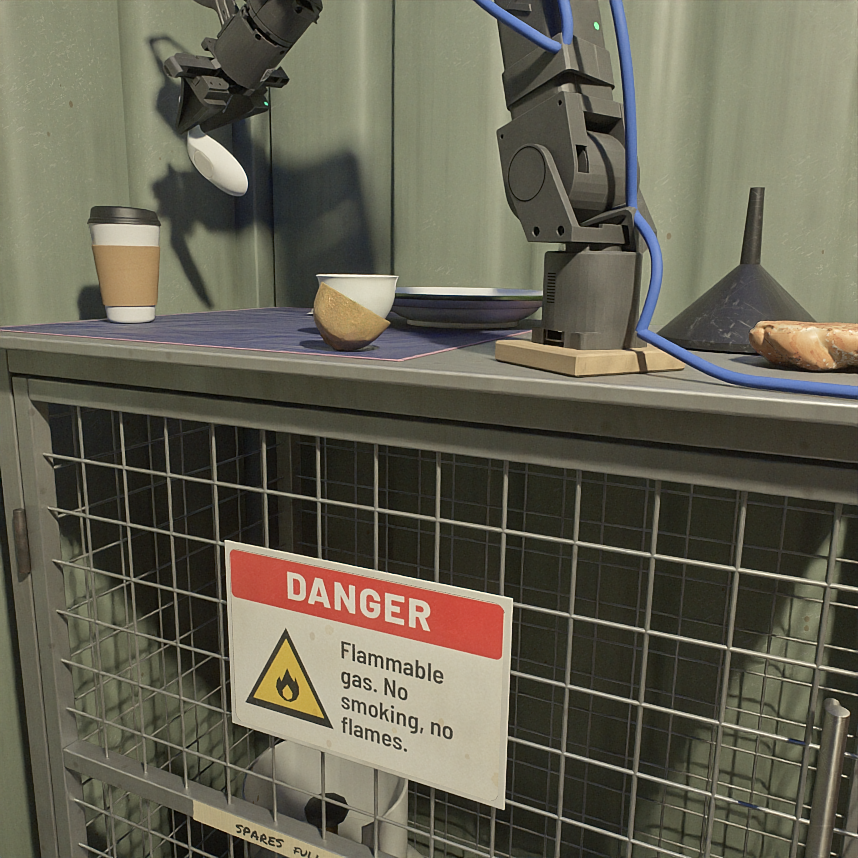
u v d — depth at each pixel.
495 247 0.996
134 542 0.982
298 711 0.613
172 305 1.010
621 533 0.982
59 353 0.614
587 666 1.028
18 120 0.799
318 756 1.007
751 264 0.630
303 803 1.014
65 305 0.854
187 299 1.021
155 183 0.976
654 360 0.476
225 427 1.117
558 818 0.543
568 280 0.473
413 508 1.096
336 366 0.506
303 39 1.034
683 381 0.446
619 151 0.483
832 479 0.421
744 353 0.598
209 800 0.687
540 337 0.504
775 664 0.925
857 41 0.786
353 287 0.628
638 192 0.502
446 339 0.658
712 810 0.495
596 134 0.482
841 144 0.804
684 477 0.455
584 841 1.079
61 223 0.839
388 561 1.069
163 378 0.612
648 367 0.475
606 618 1.004
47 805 0.782
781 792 0.972
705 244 0.875
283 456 1.096
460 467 1.053
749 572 0.457
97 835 0.981
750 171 0.839
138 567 0.993
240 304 1.122
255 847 0.956
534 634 1.052
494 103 0.956
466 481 1.053
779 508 0.890
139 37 0.934
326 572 0.576
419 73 0.975
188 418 0.608
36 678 0.752
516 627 1.085
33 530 0.713
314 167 1.062
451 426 0.513
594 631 0.959
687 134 0.878
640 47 0.862
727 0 0.821
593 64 0.474
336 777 1.017
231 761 1.213
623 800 0.984
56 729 0.753
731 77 0.830
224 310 0.991
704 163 0.873
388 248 1.062
